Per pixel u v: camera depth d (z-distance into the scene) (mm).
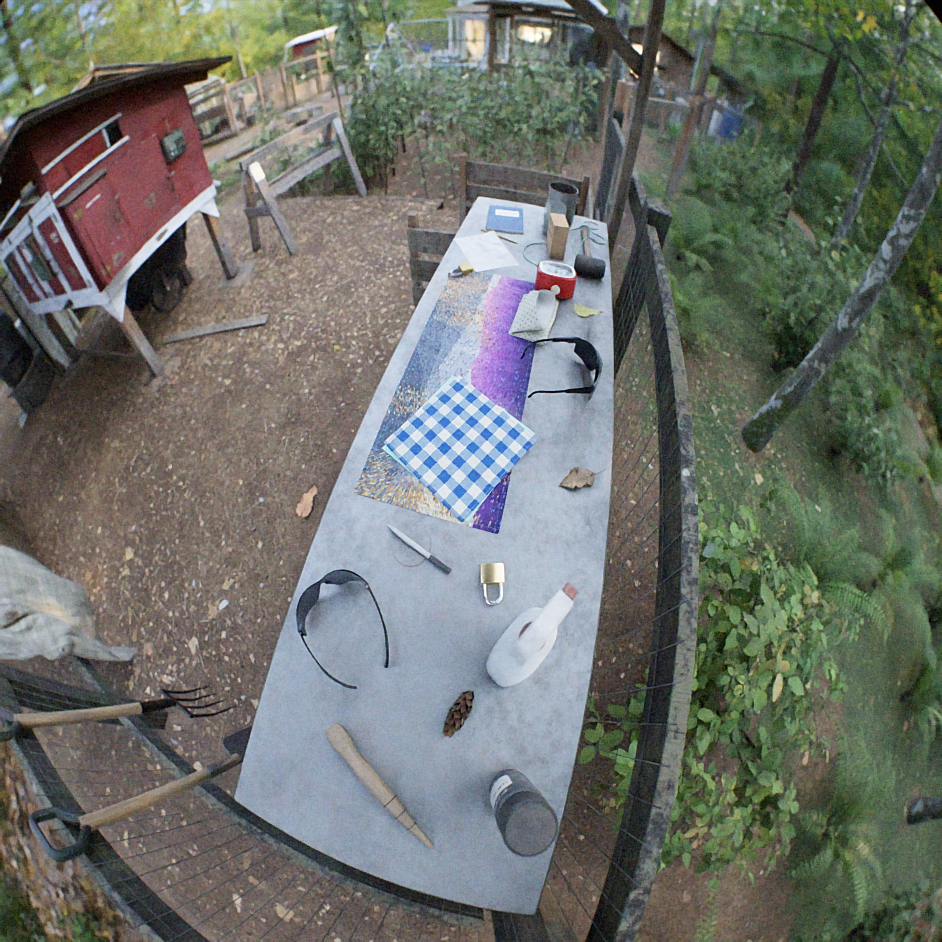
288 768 477
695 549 498
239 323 2261
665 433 651
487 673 562
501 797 370
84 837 248
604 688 1296
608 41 700
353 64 2897
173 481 1702
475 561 648
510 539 666
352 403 1914
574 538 666
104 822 322
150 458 1774
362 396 1935
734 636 855
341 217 2969
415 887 397
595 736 946
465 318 931
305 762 485
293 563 1522
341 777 478
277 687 538
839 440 1632
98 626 1289
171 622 1357
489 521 681
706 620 1392
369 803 462
